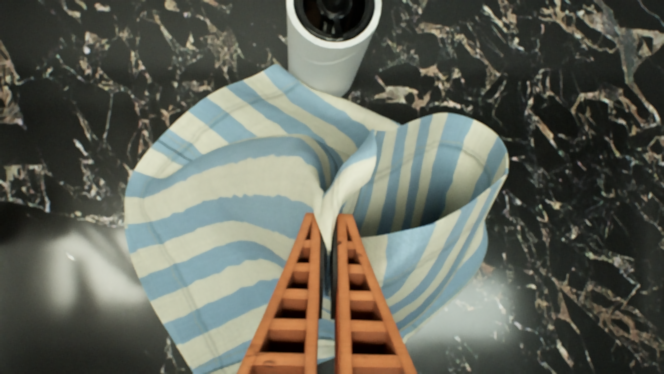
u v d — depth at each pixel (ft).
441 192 0.817
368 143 0.412
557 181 1.095
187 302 0.981
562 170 1.098
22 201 0.966
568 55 1.120
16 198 0.965
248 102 0.968
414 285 0.513
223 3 1.039
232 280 0.981
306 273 0.339
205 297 0.985
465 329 1.048
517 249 1.073
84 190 0.981
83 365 0.957
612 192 1.108
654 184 1.121
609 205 1.105
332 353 0.952
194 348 0.970
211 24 1.033
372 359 0.280
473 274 1.044
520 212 1.080
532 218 1.082
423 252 0.439
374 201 0.551
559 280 1.079
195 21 1.030
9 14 0.988
